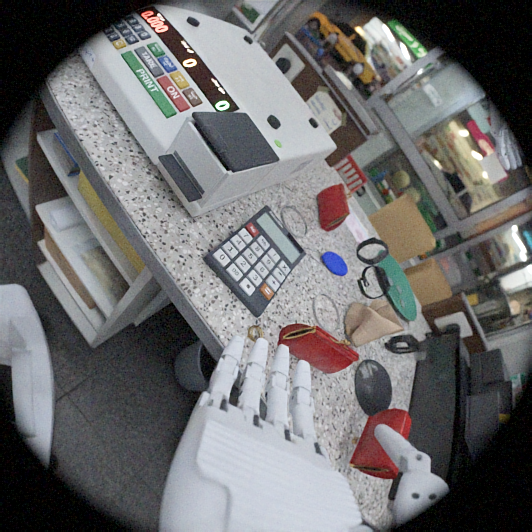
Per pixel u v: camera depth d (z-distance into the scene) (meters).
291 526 0.068
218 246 0.320
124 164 0.291
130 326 1.049
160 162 0.297
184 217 0.319
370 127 0.596
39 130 0.397
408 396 0.512
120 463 0.826
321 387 0.357
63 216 0.561
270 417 0.144
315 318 0.404
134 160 0.302
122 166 0.288
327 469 0.104
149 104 0.284
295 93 0.485
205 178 0.277
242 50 0.411
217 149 0.248
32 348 0.572
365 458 0.297
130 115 0.289
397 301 0.648
